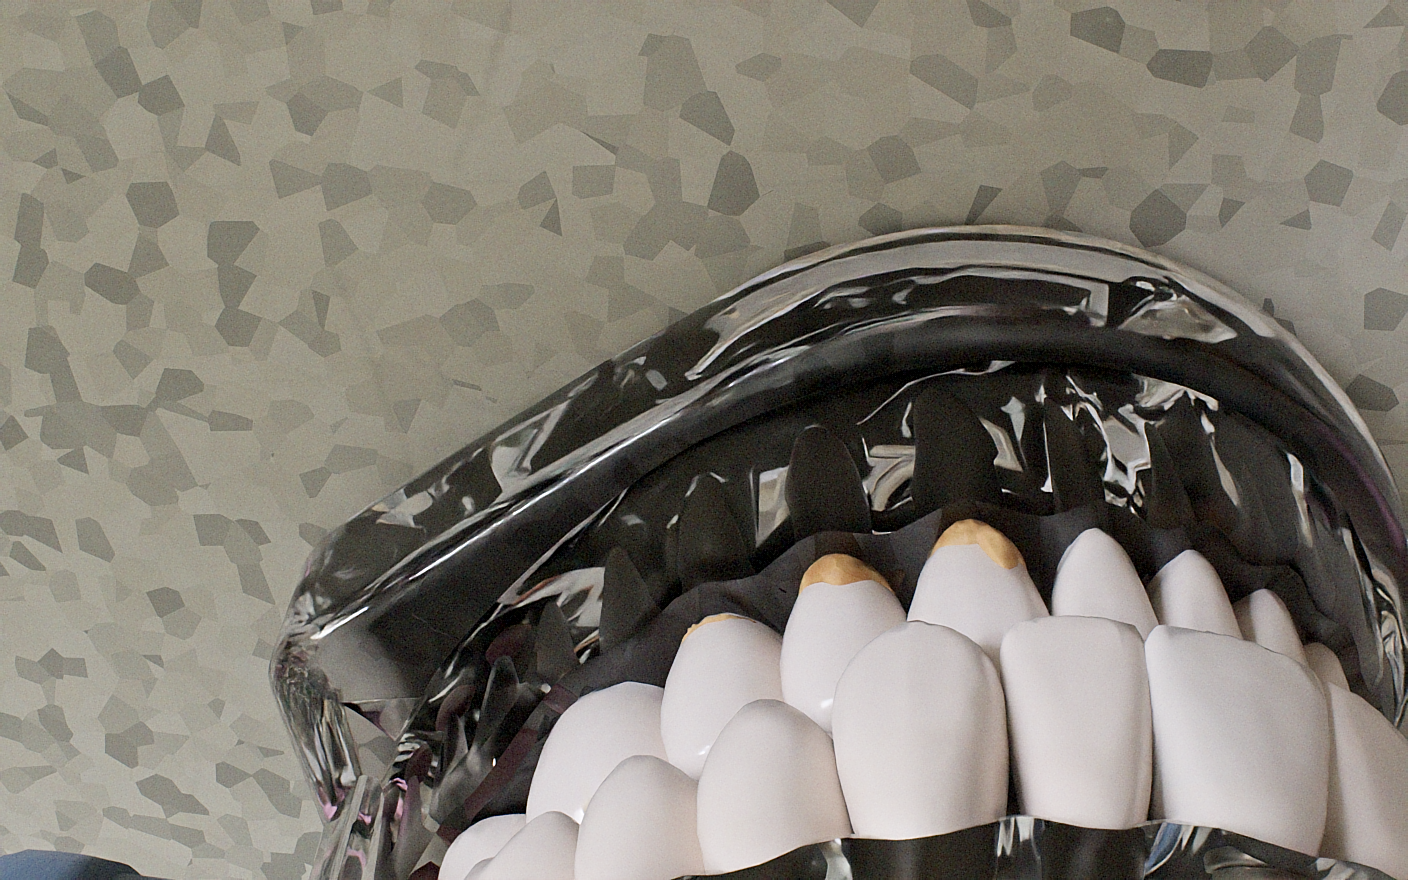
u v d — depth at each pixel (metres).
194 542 0.120
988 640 0.081
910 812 0.068
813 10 0.096
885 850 0.067
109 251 0.107
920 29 0.097
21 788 0.136
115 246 0.107
